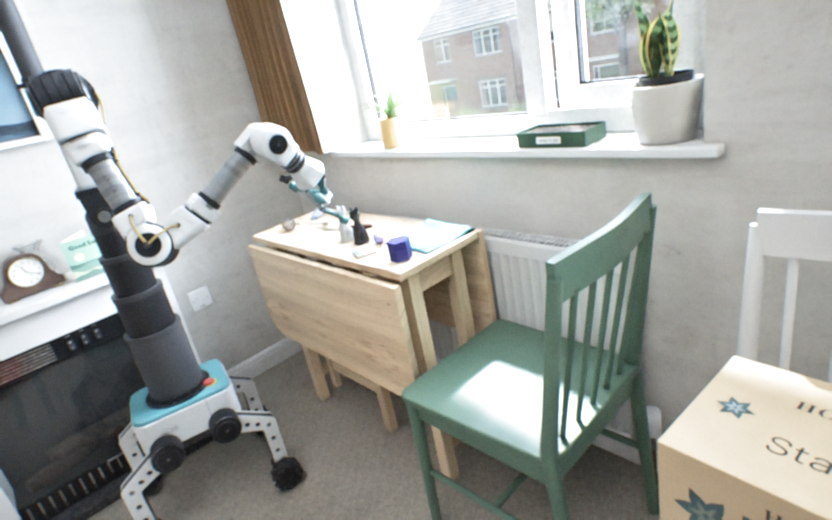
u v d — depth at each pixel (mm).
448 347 1830
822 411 716
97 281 1668
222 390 1579
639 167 1170
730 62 966
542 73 1402
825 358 1042
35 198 1740
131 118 1898
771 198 1002
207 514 1643
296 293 1689
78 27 1754
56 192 1776
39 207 1750
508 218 1520
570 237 1383
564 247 1316
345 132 2005
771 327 1093
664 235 1188
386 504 1538
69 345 1673
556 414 930
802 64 893
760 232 847
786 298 856
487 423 1117
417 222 1626
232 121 2153
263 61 1989
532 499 1451
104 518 1722
